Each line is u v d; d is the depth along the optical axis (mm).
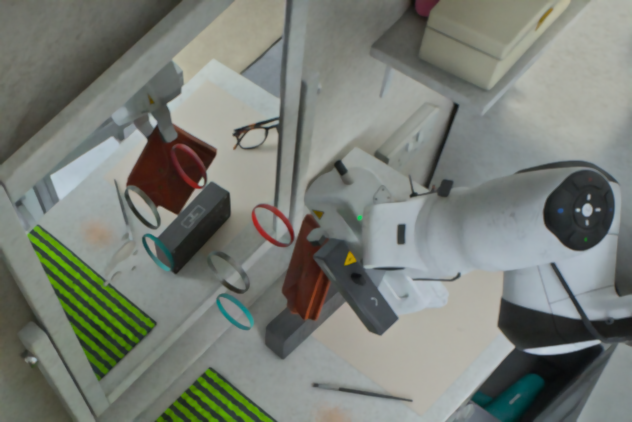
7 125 666
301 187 1070
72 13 640
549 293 712
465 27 984
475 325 1099
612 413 1119
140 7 695
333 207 803
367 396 1085
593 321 693
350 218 804
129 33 706
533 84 1361
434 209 721
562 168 641
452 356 1087
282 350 1092
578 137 1373
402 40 1088
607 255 703
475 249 686
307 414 1088
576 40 1249
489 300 1110
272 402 1104
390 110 1313
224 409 1107
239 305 978
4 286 816
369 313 805
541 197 630
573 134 1376
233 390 1116
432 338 1102
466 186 1659
